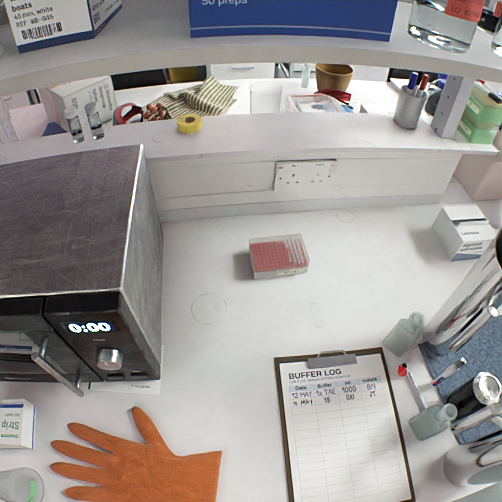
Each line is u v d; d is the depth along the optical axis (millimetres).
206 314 745
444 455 546
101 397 620
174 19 377
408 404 617
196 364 673
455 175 1063
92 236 501
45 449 543
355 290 787
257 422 603
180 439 579
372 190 910
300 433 585
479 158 928
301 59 323
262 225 908
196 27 315
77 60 297
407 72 1535
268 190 874
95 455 538
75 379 558
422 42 358
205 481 520
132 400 621
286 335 716
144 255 609
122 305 441
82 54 308
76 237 500
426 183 910
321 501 506
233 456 562
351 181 879
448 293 780
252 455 564
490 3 530
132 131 789
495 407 375
